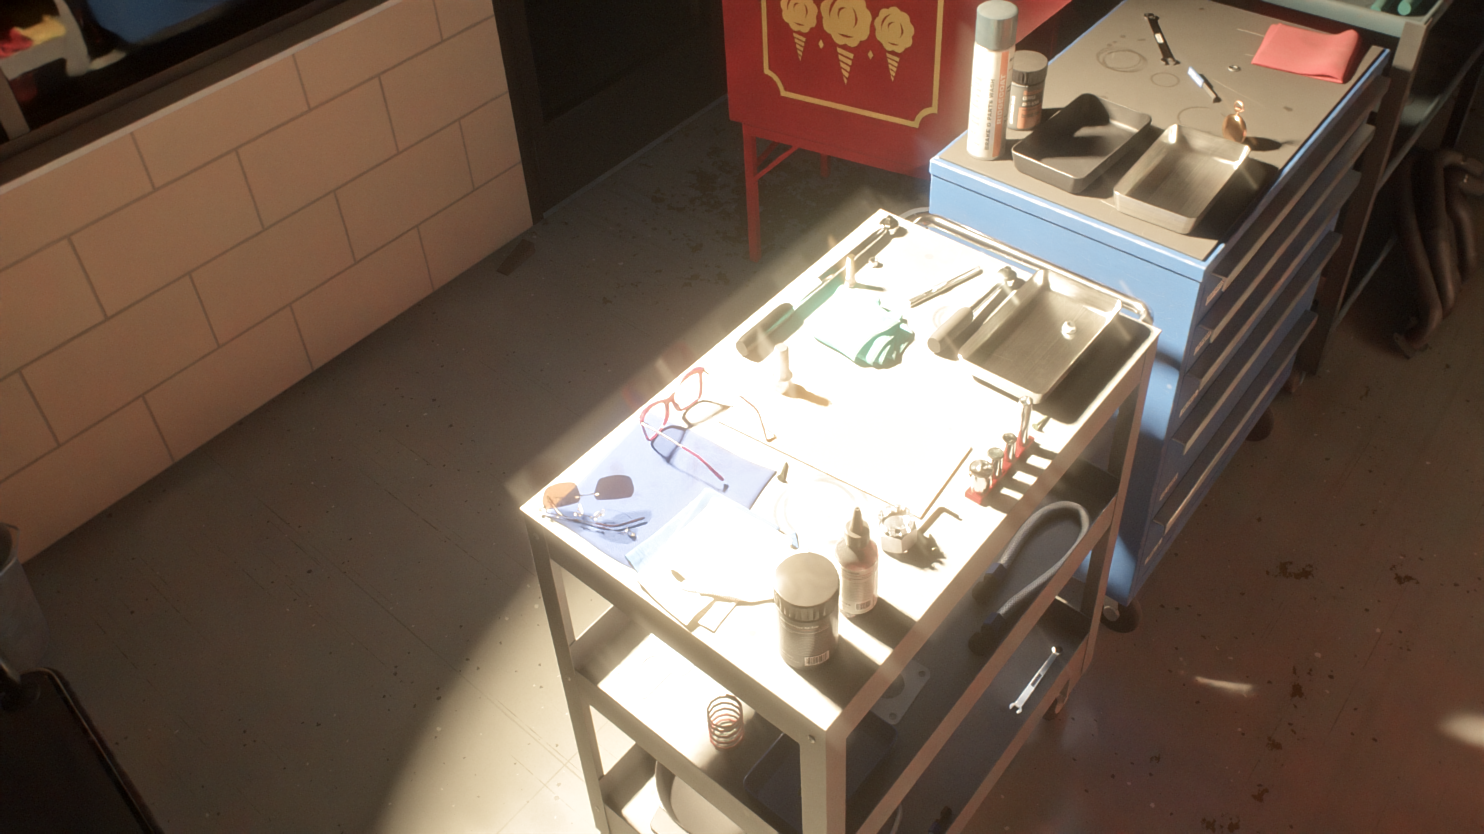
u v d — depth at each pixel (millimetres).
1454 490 2650
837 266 1835
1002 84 1939
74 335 2607
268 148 2801
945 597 1433
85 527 2783
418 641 2500
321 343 3129
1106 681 2346
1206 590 2490
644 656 1788
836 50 2851
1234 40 2278
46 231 2478
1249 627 2419
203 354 2871
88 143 2461
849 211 3543
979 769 1995
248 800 2256
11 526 2446
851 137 2972
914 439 1583
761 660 1349
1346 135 2100
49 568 2698
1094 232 1891
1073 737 2262
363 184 3045
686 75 3858
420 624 2532
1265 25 2315
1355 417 2827
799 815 1591
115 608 2605
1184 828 2122
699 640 1376
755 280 3327
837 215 3531
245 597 2609
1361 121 2155
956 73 2728
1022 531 1899
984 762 2004
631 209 3610
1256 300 2080
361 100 2948
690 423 1632
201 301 2814
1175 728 2264
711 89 3983
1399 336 2943
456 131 3214
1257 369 2397
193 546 2723
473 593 2584
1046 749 2247
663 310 3252
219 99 2662
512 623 2521
